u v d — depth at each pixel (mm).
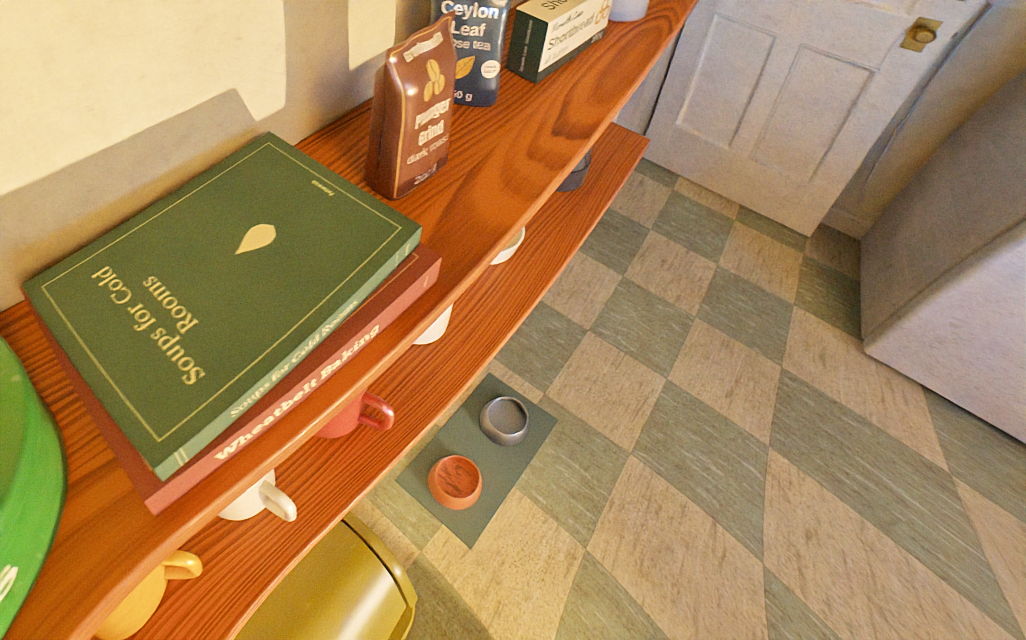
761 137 1898
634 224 2022
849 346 1458
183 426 242
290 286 321
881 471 1209
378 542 803
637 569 1050
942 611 1055
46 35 311
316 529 433
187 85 399
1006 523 1172
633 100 2365
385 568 791
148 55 367
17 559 194
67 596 205
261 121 469
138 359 274
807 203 1808
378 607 746
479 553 1092
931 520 1152
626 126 2429
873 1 1492
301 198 386
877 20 1490
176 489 237
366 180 456
